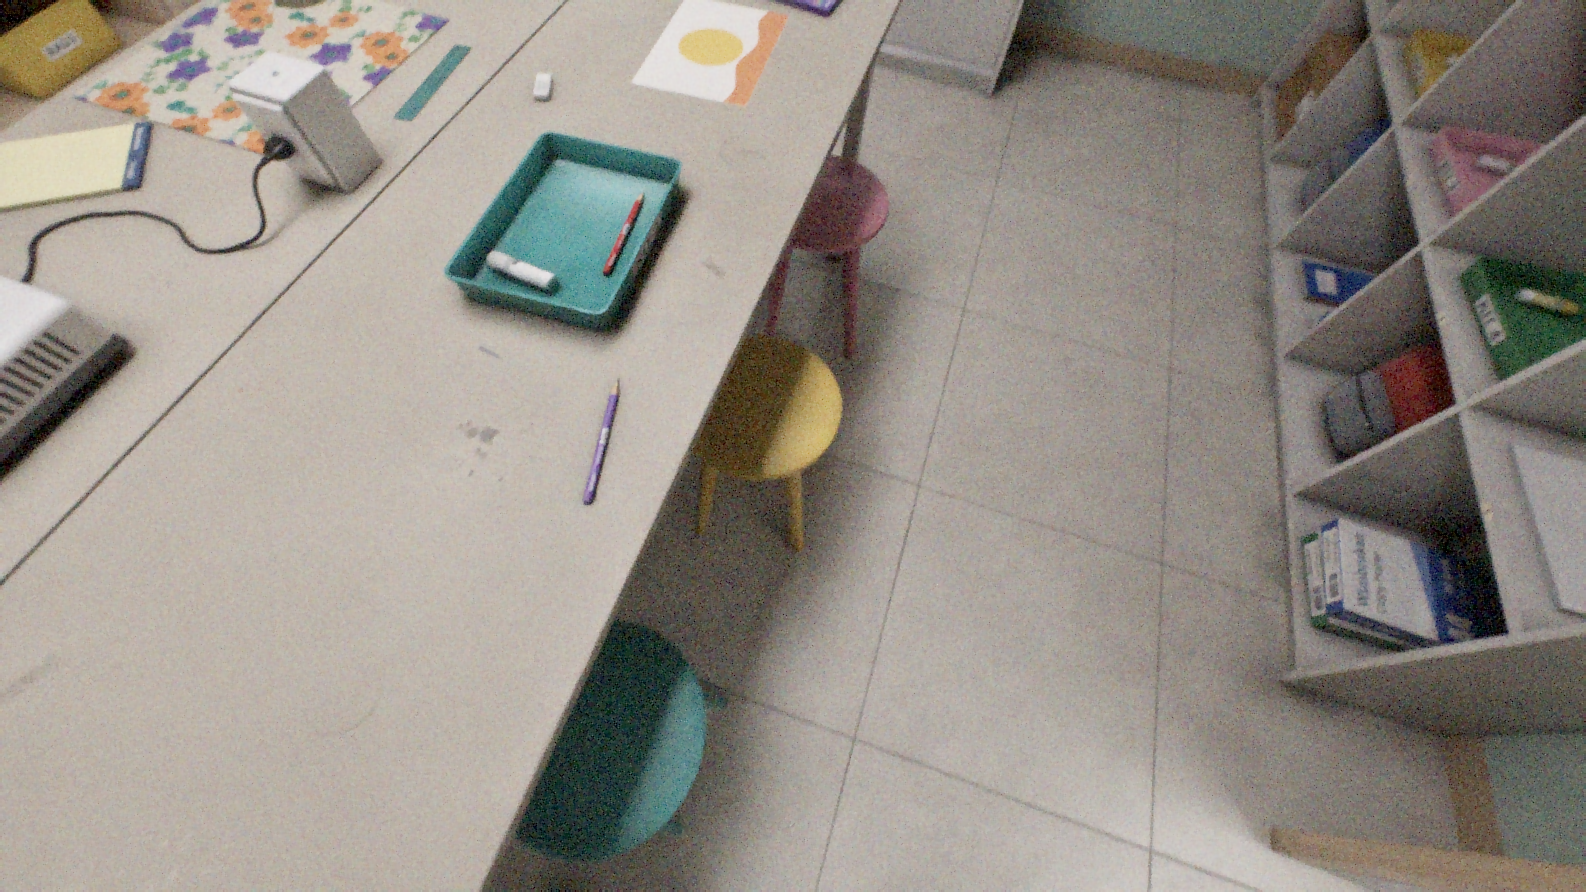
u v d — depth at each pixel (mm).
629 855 1156
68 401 736
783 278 1474
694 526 1468
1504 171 1438
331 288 835
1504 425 1113
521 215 911
